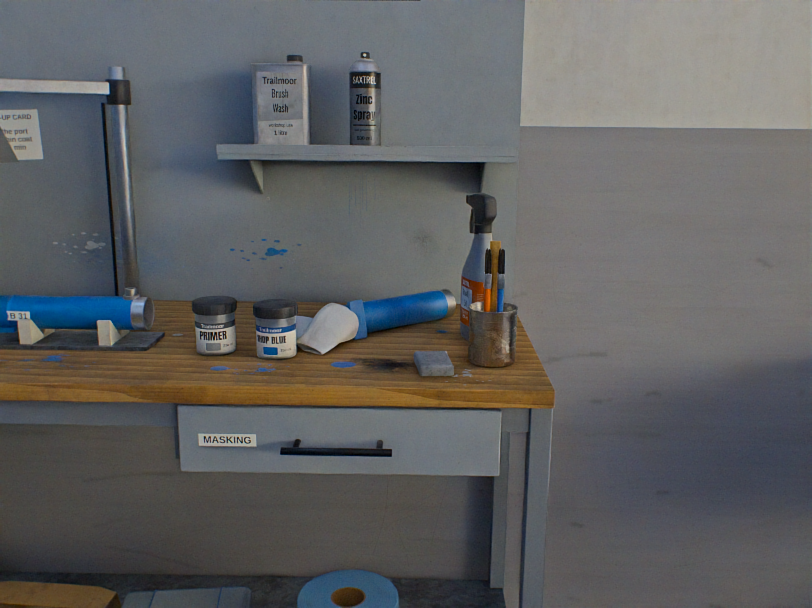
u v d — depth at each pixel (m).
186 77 1.649
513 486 1.854
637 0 1.612
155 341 1.408
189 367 1.278
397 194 1.695
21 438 1.848
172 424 1.223
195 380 1.214
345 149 1.538
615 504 1.860
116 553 1.910
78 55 1.643
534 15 1.622
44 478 1.870
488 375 1.252
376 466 1.220
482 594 1.823
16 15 1.627
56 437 1.846
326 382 1.211
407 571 1.908
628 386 1.795
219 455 1.220
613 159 1.683
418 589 1.840
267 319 1.303
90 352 1.354
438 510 1.871
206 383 1.201
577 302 1.754
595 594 1.913
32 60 1.646
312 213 1.707
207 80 1.649
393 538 1.889
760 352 1.772
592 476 1.845
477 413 1.198
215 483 1.865
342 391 1.190
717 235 1.715
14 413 1.224
